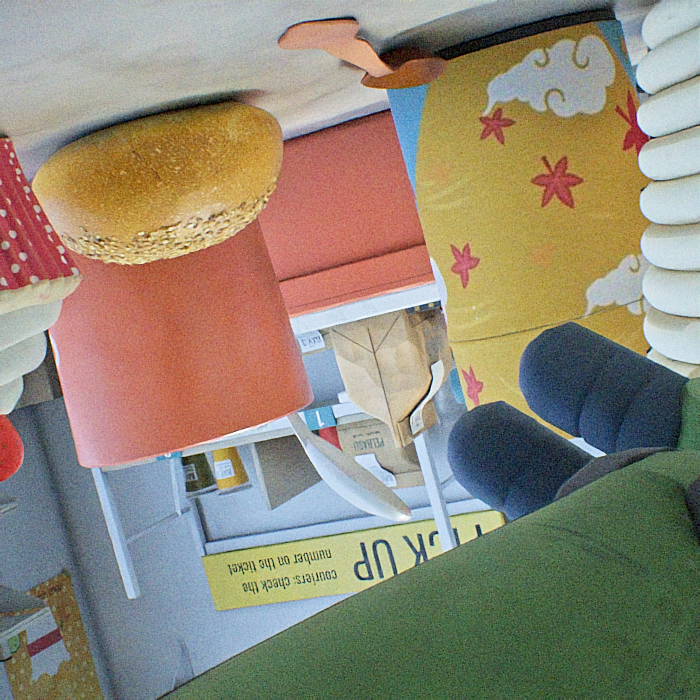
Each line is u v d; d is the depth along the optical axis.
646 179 0.418
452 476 3.201
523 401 0.416
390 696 0.082
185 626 3.930
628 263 0.409
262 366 0.463
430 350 2.122
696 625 0.092
